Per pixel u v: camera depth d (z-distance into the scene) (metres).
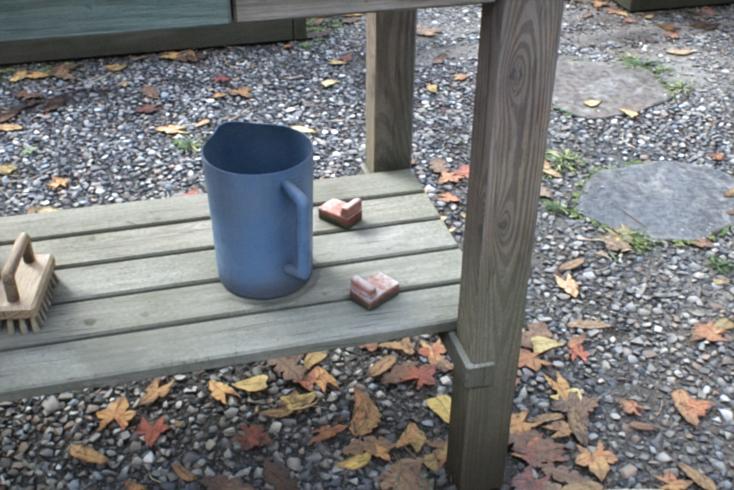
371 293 1.164
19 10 0.776
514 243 1.039
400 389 1.444
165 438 1.344
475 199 1.033
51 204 1.904
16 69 2.491
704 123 2.257
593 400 1.411
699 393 1.439
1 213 1.870
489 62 0.937
